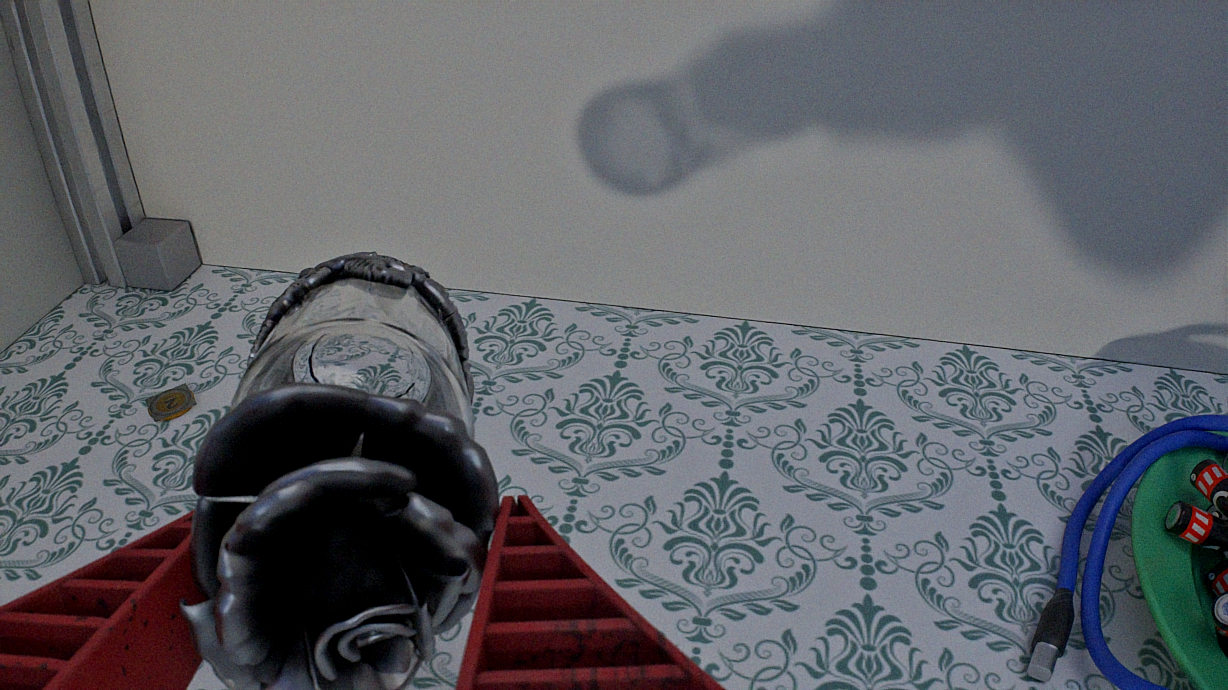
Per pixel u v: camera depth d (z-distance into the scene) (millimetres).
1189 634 268
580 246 492
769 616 323
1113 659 274
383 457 125
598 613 104
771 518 367
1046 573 335
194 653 113
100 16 466
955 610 322
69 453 399
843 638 313
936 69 393
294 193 512
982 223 432
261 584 107
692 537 358
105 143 501
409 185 492
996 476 385
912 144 417
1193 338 439
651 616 324
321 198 510
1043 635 296
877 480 385
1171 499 326
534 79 440
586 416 426
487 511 123
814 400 435
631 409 430
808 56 404
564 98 443
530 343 479
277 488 107
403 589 118
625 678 85
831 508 371
